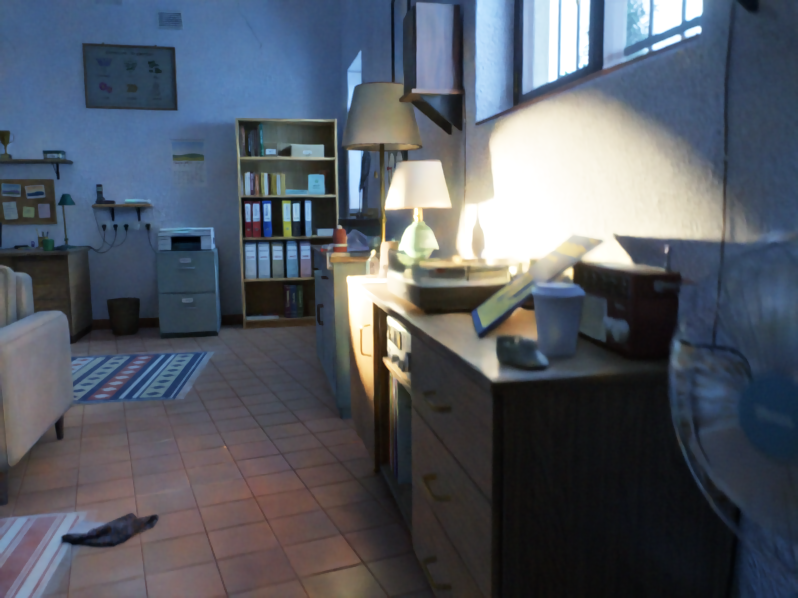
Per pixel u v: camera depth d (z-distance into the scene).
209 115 6.041
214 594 1.838
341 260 3.250
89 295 5.935
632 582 1.121
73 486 2.577
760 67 1.085
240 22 5.997
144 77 5.886
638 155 1.440
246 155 5.917
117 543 2.123
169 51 5.901
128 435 3.164
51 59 5.733
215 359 4.784
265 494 2.486
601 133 1.590
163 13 5.861
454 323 1.536
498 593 1.078
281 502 2.416
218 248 6.161
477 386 1.107
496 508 1.059
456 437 1.239
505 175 2.212
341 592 1.841
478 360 1.155
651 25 1.824
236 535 2.172
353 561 2.003
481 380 1.073
